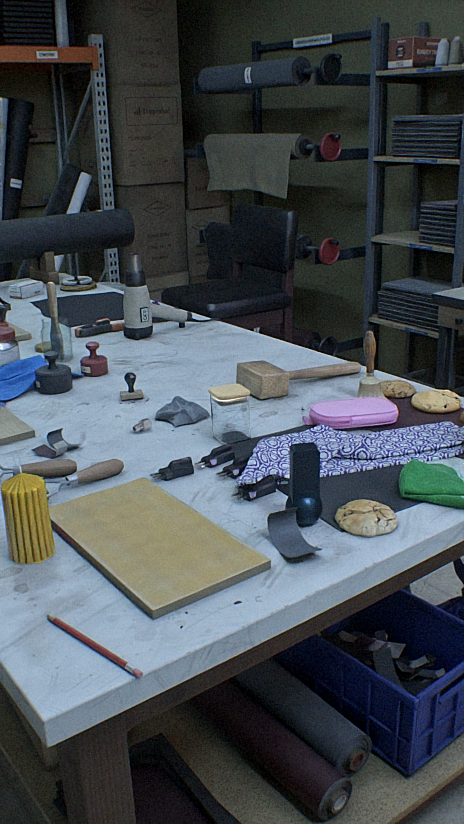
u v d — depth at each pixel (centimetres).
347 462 137.7
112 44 418.9
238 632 94.4
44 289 292.1
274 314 317.3
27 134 445.3
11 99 436.9
